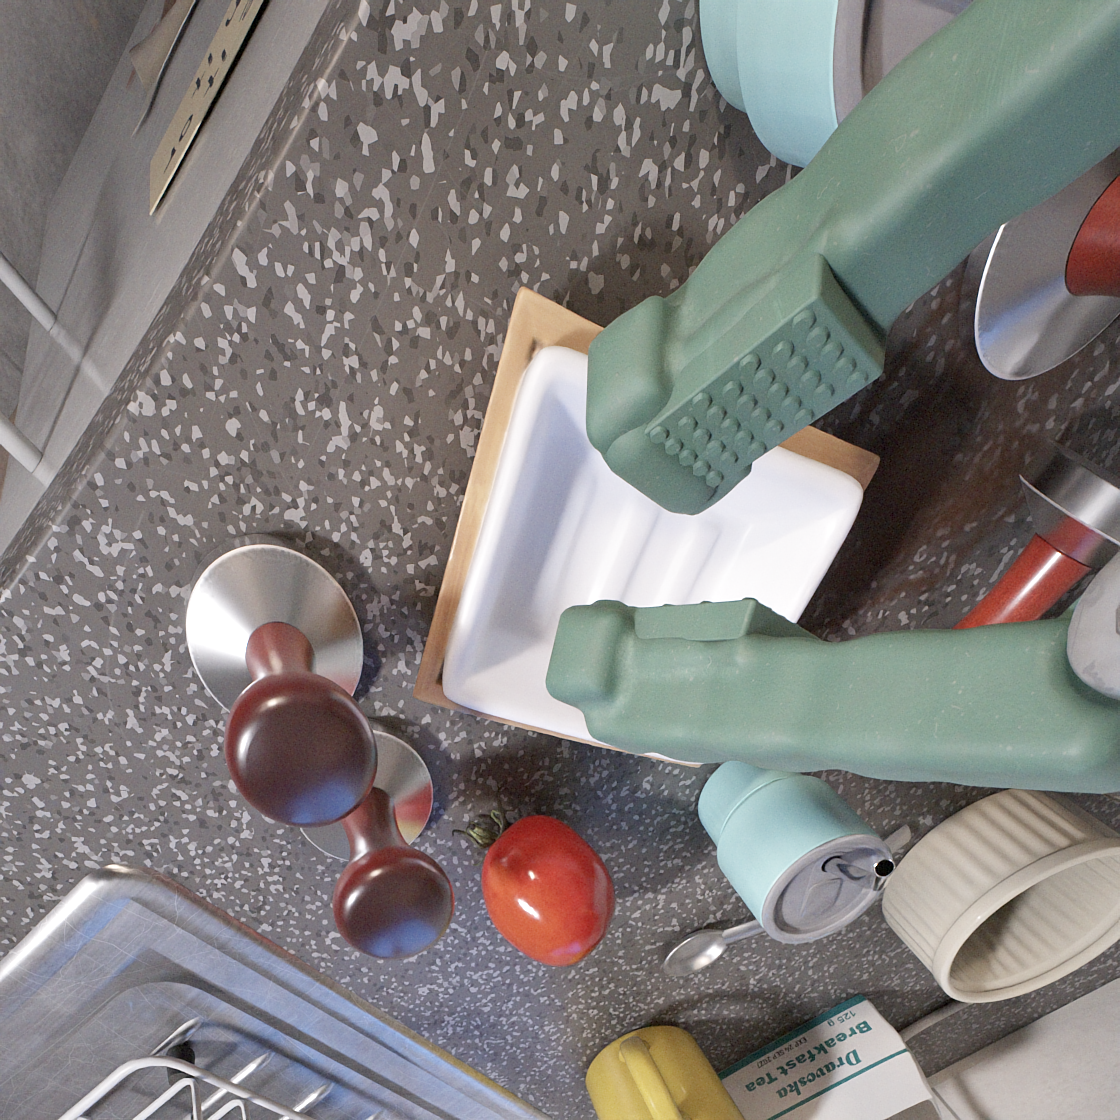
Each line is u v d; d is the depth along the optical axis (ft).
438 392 0.868
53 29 2.703
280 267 0.789
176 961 1.269
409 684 1.055
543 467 0.864
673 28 0.765
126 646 0.958
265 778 0.792
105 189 1.872
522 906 1.145
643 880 1.384
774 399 0.488
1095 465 1.055
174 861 1.156
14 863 1.111
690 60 0.778
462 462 0.910
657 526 0.929
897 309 0.464
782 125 0.680
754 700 0.454
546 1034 1.617
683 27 0.766
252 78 1.120
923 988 1.803
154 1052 1.419
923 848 1.460
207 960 1.281
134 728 1.020
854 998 1.759
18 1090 1.418
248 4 1.271
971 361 0.972
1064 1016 1.982
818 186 0.444
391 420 0.874
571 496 0.881
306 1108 1.614
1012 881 1.332
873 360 0.473
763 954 1.597
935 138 0.408
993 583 1.168
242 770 0.788
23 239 2.923
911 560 1.113
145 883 1.156
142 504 0.875
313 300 0.806
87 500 0.866
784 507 0.904
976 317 0.925
